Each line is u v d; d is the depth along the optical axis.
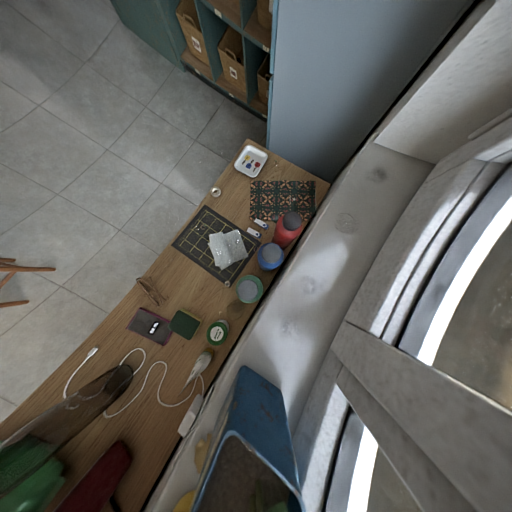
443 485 0.149
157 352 0.534
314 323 0.327
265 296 0.573
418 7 0.362
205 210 0.621
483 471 0.124
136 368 0.528
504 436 0.123
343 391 0.244
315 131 0.599
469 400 0.136
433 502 0.150
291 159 0.770
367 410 0.206
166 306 0.559
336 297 0.336
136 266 1.394
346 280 0.342
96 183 1.538
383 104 0.460
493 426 0.126
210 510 0.207
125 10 1.687
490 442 0.125
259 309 0.510
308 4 0.417
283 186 0.629
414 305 0.236
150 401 0.512
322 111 0.539
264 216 0.600
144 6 1.539
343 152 0.607
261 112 1.549
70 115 1.652
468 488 0.126
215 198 0.633
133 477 0.489
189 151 1.598
